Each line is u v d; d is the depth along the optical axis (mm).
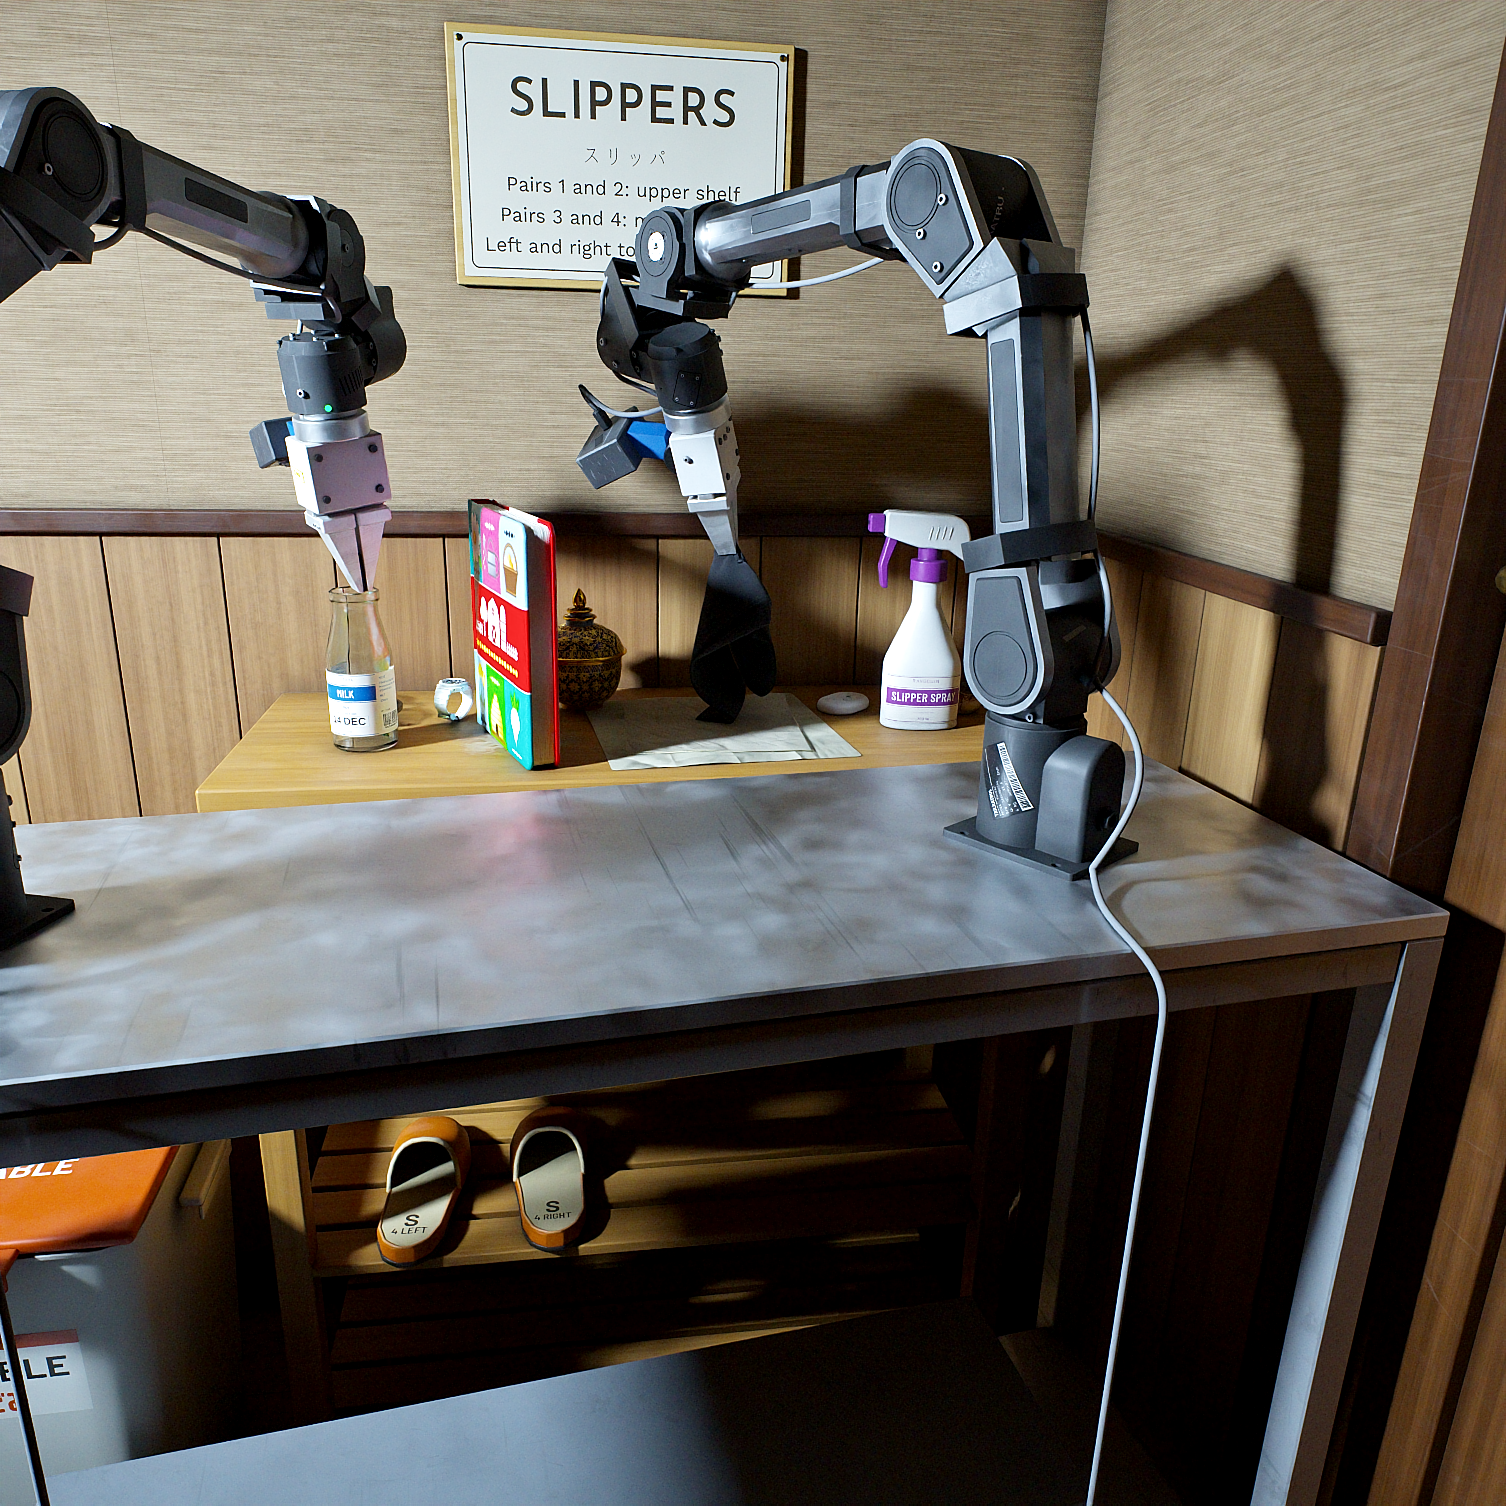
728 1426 898
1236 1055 928
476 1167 1217
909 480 1231
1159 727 1037
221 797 914
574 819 793
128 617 1152
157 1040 521
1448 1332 758
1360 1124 724
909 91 1116
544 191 1088
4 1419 953
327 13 1028
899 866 729
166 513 1119
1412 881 751
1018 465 702
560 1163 1202
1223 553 943
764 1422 903
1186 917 668
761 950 617
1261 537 891
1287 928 657
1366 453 772
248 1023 536
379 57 1044
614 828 779
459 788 940
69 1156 507
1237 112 909
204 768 1208
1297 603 822
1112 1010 639
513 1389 926
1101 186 1139
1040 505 701
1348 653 783
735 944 623
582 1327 1307
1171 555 992
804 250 842
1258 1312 903
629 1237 1123
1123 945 632
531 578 922
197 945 607
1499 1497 735
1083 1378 1076
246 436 1124
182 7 1011
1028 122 1140
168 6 1010
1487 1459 744
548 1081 558
